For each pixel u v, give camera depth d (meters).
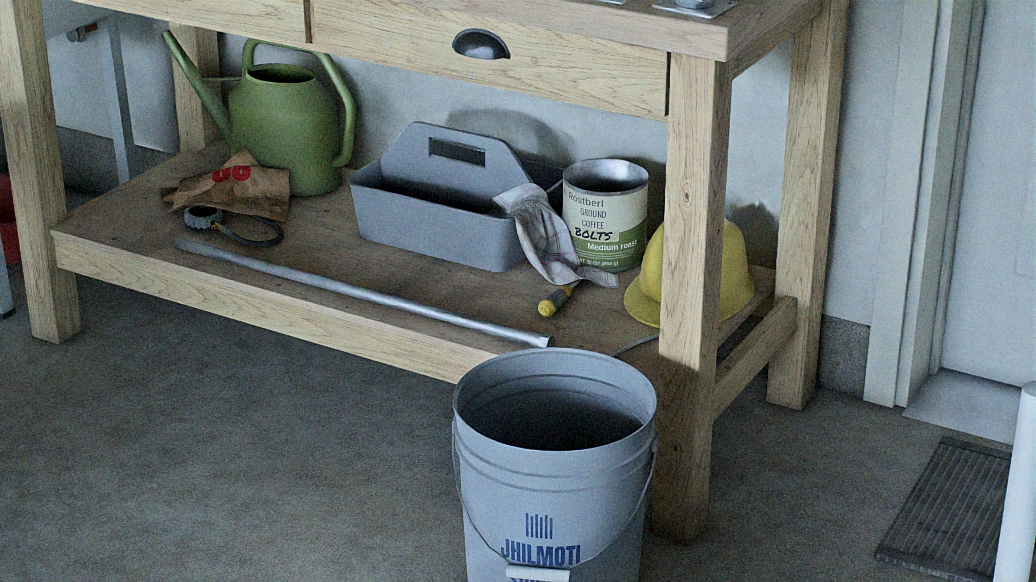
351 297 3.154
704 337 2.746
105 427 3.233
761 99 3.189
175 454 3.152
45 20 3.513
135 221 3.435
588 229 3.208
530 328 3.052
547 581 2.600
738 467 3.116
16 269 3.801
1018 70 3.093
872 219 3.175
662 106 2.613
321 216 3.456
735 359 2.989
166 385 3.367
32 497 3.032
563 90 2.688
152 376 3.397
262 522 2.966
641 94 2.623
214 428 3.230
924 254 3.152
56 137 3.366
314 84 3.491
